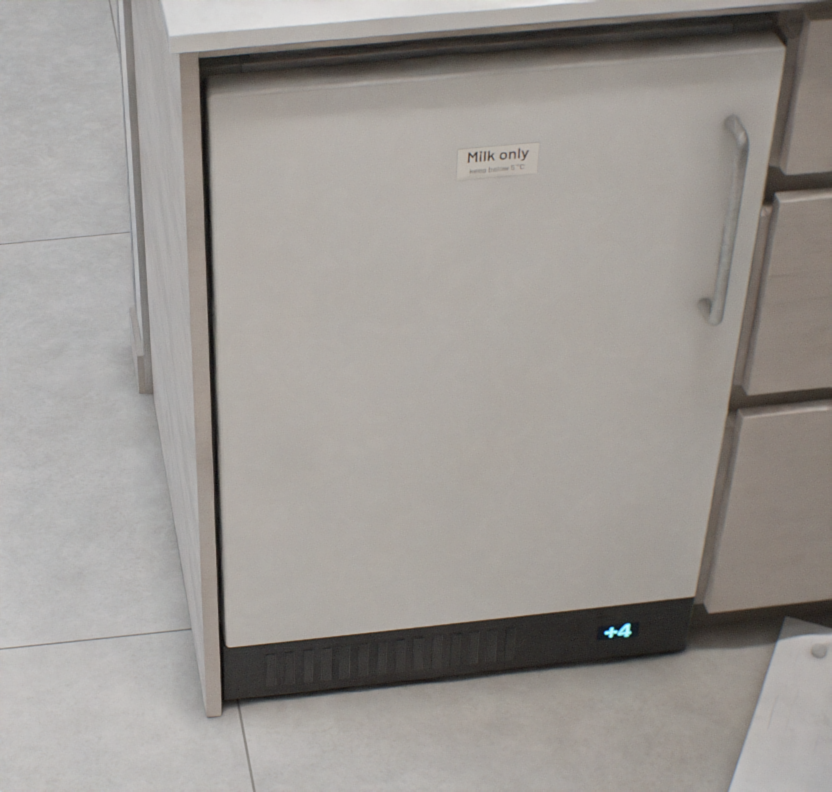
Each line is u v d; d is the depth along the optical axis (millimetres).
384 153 1910
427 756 2303
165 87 2028
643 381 2121
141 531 2629
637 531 2256
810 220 2015
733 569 2312
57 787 2287
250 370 2053
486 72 1871
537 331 2063
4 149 3409
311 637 2301
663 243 2012
